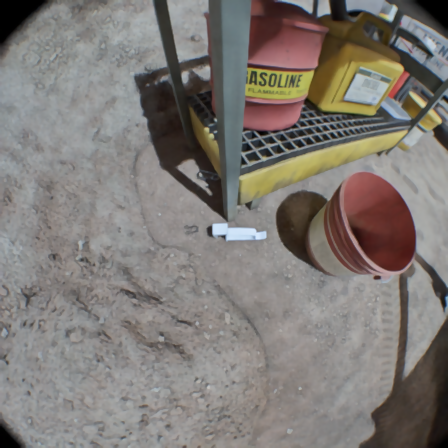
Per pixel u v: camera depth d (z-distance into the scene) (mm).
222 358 366
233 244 599
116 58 437
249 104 341
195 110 493
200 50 555
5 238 191
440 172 802
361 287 543
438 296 499
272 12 141
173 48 299
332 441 324
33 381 112
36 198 296
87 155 528
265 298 542
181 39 485
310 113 471
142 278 439
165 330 343
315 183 685
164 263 515
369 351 459
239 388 356
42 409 89
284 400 419
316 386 431
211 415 287
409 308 499
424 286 525
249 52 219
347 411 376
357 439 306
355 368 441
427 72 273
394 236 407
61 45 246
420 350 422
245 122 398
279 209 643
